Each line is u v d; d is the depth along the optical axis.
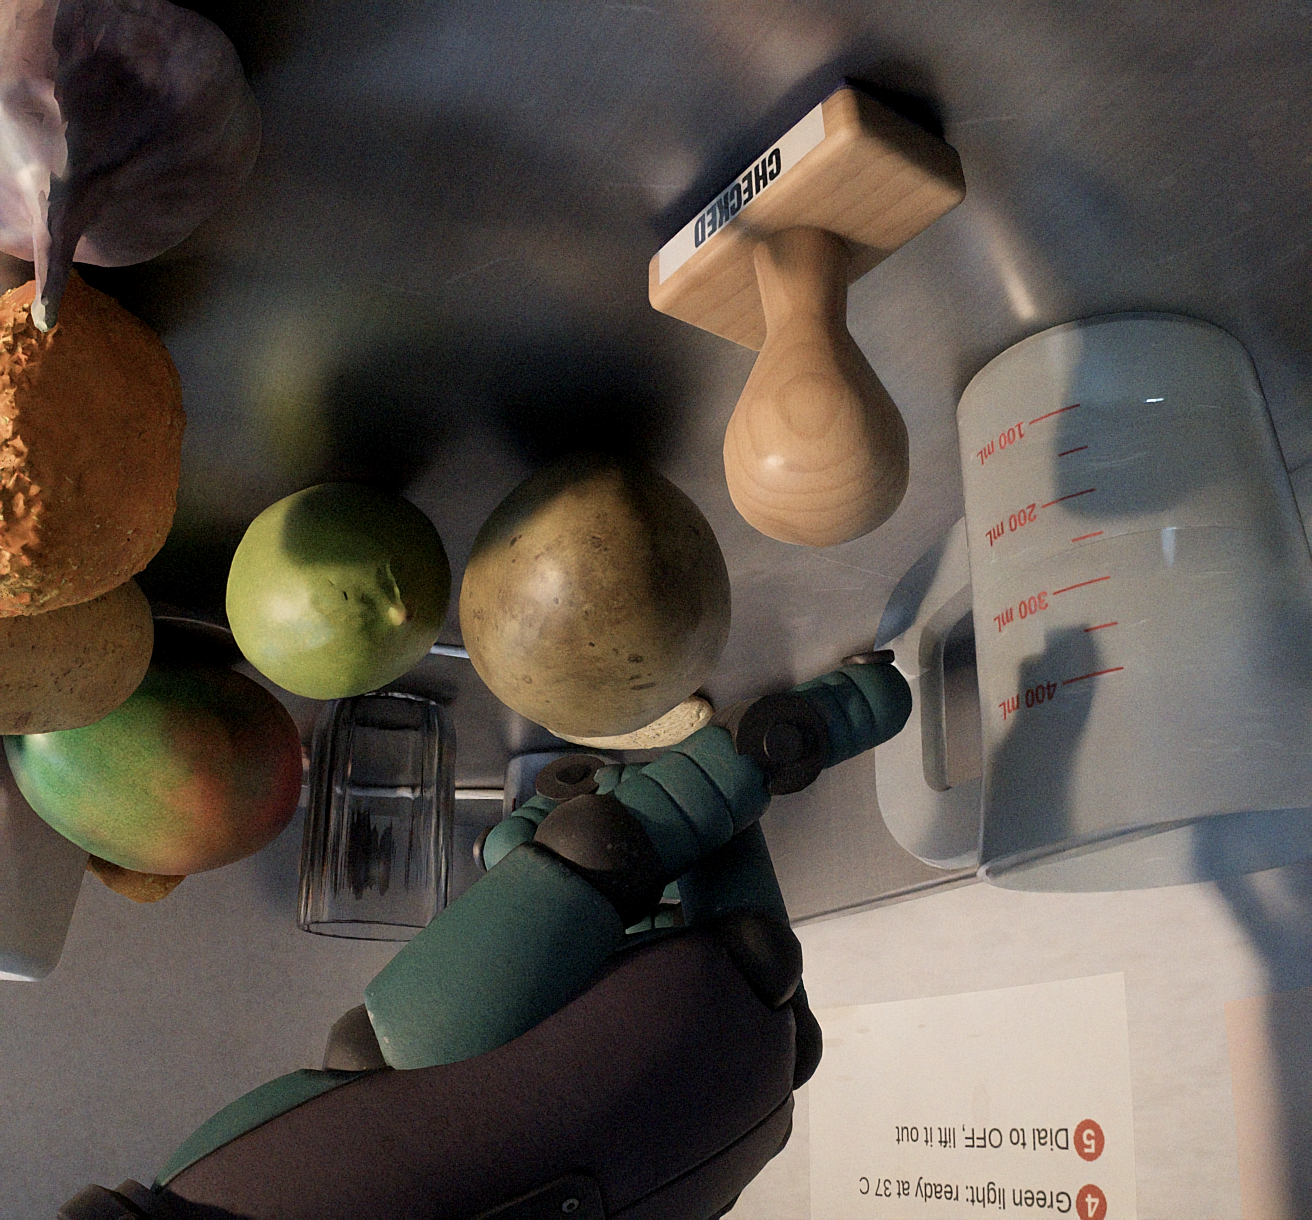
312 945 0.730
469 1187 0.149
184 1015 0.676
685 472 0.324
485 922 0.167
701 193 0.221
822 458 0.181
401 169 0.212
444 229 0.229
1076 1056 0.386
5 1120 0.600
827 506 0.185
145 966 0.675
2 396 0.198
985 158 0.210
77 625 0.316
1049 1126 0.389
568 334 0.264
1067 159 0.209
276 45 0.181
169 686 0.408
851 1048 0.504
